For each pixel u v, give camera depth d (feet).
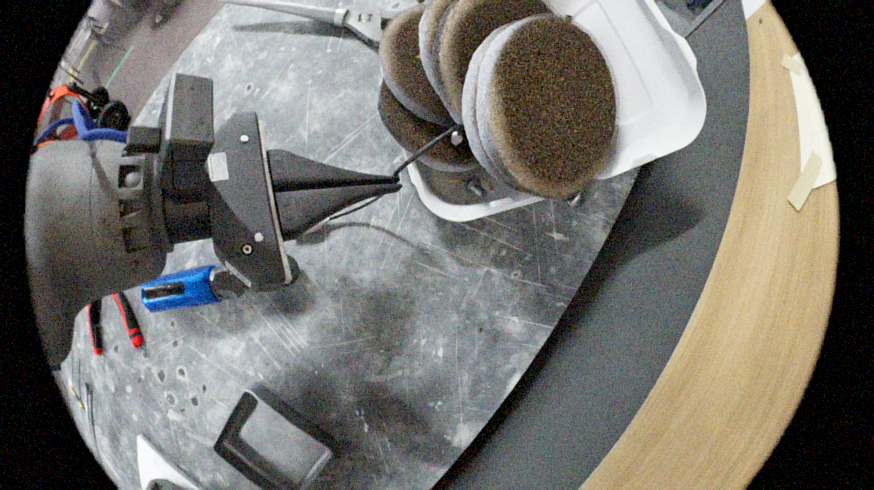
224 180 0.640
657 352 0.678
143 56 4.199
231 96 1.184
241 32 1.222
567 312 1.300
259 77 1.195
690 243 0.786
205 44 1.216
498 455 1.007
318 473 0.937
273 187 0.739
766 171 0.498
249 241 0.629
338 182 0.845
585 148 0.829
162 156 0.371
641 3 0.689
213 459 1.010
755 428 0.241
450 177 1.157
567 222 1.152
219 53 1.209
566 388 0.950
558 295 1.122
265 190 0.687
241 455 1.008
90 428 0.779
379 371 1.082
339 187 0.837
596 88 0.788
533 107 0.723
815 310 0.220
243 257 0.612
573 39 0.720
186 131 0.372
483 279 1.124
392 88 0.946
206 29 1.227
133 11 3.954
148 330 1.066
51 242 0.291
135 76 4.149
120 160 0.436
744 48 0.792
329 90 1.191
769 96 0.528
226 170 0.649
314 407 1.059
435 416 1.067
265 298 1.100
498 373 1.088
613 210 1.161
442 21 0.724
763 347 0.330
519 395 1.198
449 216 1.016
